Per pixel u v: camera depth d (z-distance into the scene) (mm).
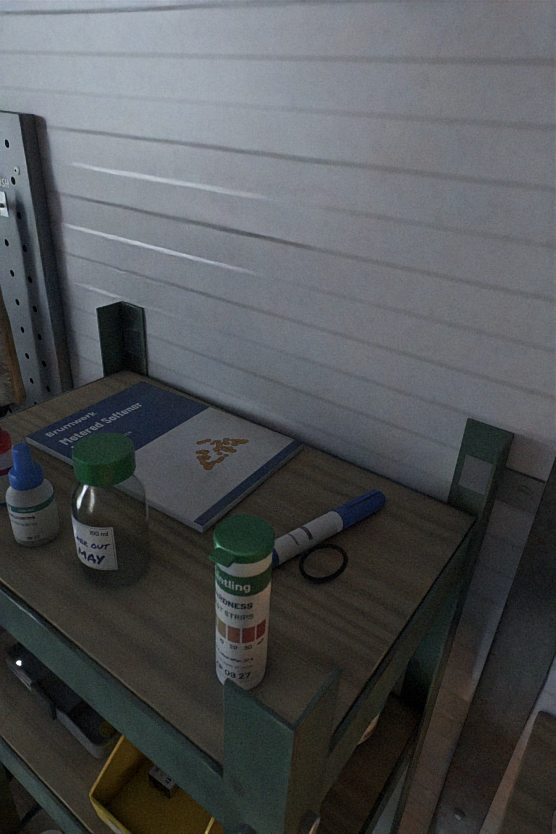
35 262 682
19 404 845
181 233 551
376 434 502
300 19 406
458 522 456
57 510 445
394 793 667
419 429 474
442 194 393
